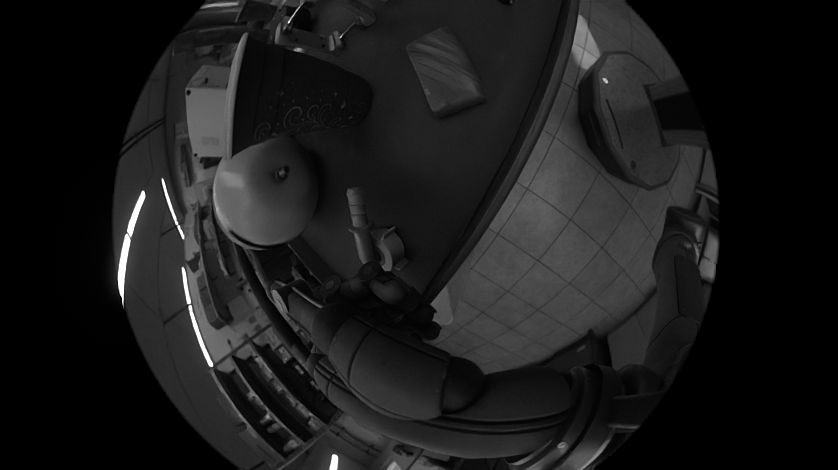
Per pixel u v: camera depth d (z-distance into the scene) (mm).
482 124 93
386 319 124
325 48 98
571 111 480
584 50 264
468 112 94
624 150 266
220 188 84
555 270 780
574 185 603
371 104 124
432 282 166
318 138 171
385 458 1263
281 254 1444
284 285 78
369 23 84
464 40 71
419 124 113
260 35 86
